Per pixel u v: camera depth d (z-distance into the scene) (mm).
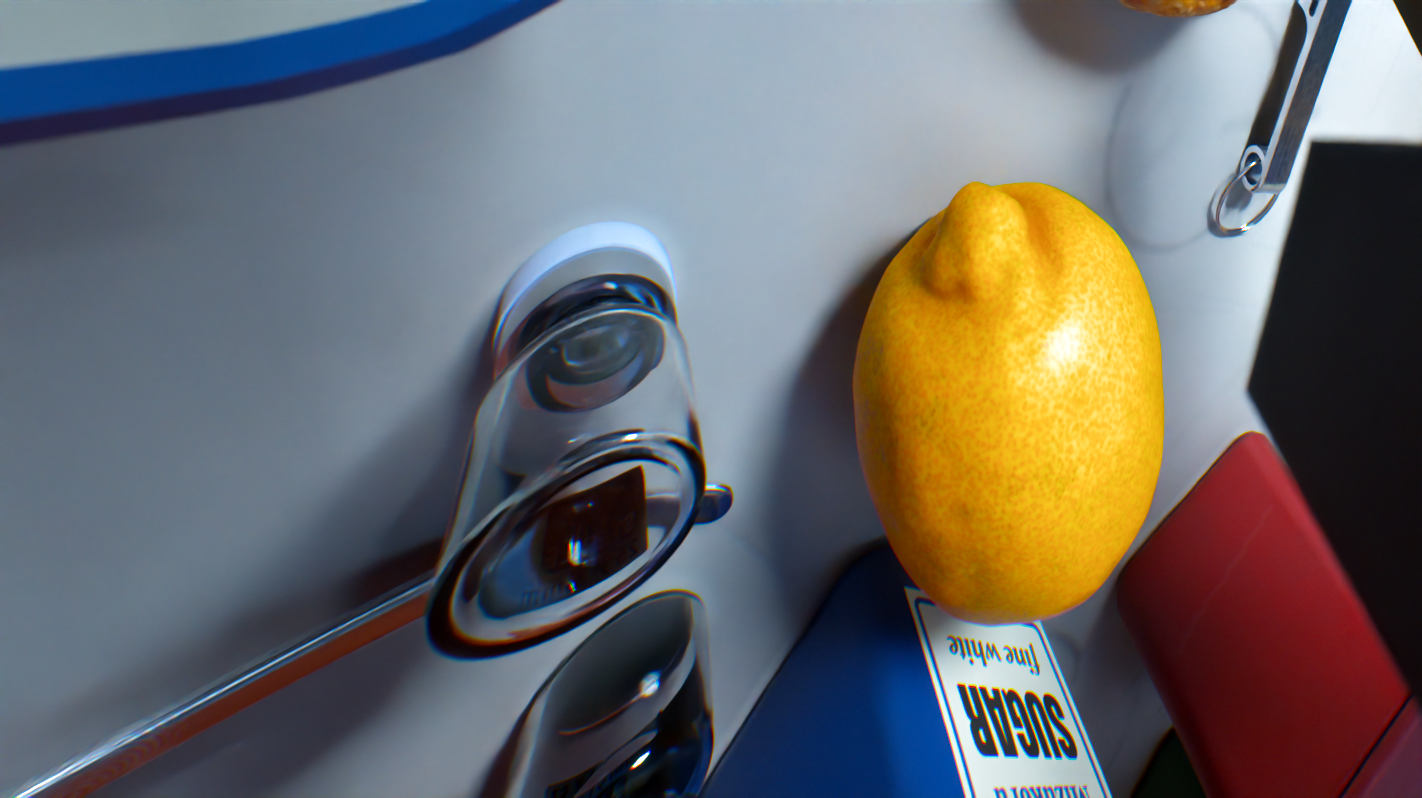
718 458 202
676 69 167
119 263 141
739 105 177
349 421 159
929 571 177
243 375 151
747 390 200
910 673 214
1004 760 215
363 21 67
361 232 149
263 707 171
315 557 165
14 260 138
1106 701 351
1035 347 173
